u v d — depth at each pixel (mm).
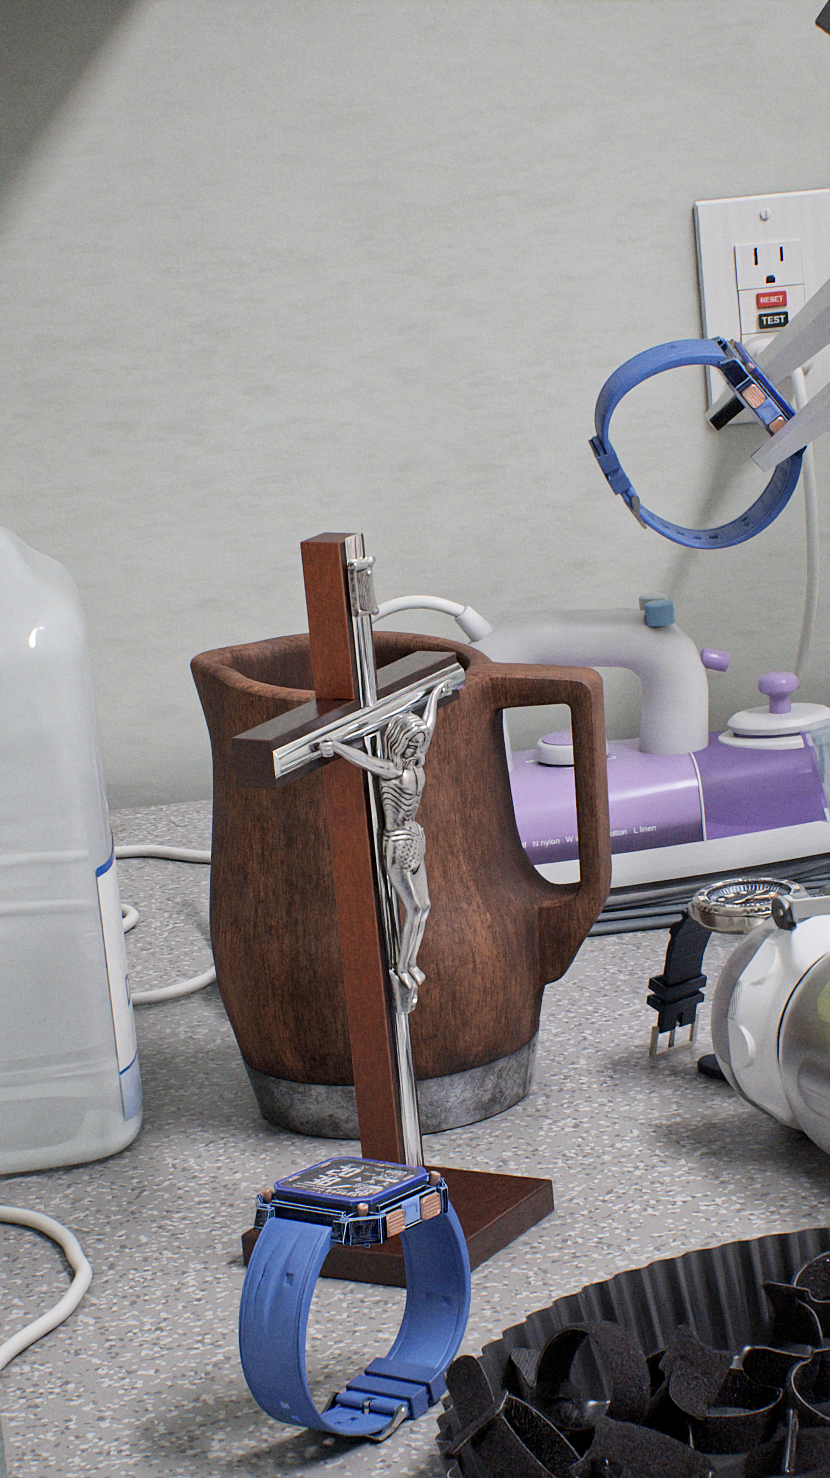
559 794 1784
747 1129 1519
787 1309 1289
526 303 2034
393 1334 1357
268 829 1523
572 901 1545
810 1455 1173
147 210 2012
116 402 2035
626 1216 1443
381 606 1796
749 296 2033
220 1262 1436
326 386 2039
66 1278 1434
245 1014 1550
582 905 1544
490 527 2061
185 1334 1374
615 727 2091
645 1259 1402
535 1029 1574
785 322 2035
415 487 2054
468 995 1527
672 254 2032
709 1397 1221
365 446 2047
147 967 1792
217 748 1551
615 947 1758
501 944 1534
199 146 2006
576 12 2000
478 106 2008
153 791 2085
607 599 2074
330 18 1994
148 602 2061
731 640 2083
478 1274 1402
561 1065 1611
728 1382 1265
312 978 1521
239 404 2038
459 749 1521
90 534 2050
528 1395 1236
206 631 2066
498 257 2027
